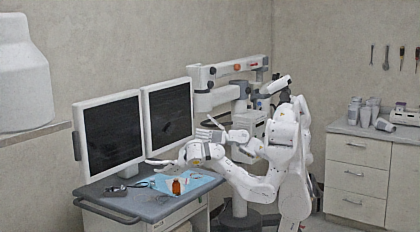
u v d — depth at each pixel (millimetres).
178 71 3160
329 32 3881
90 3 2455
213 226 3283
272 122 1881
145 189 2254
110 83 2658
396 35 3561
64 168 2470
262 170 4439
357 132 3281
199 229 2555
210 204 3746
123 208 2056
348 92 3910
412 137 3104
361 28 3711
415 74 3547
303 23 4001
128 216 2104
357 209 3449
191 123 2573
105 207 2130
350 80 3874
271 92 2032
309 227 3612
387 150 3201
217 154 1929
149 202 2107
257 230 3252
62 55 2356
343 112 3982
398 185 3214
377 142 3230
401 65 3594
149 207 2056
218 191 3821
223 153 1946
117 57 2674
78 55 2440
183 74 3211
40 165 2340
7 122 1471
